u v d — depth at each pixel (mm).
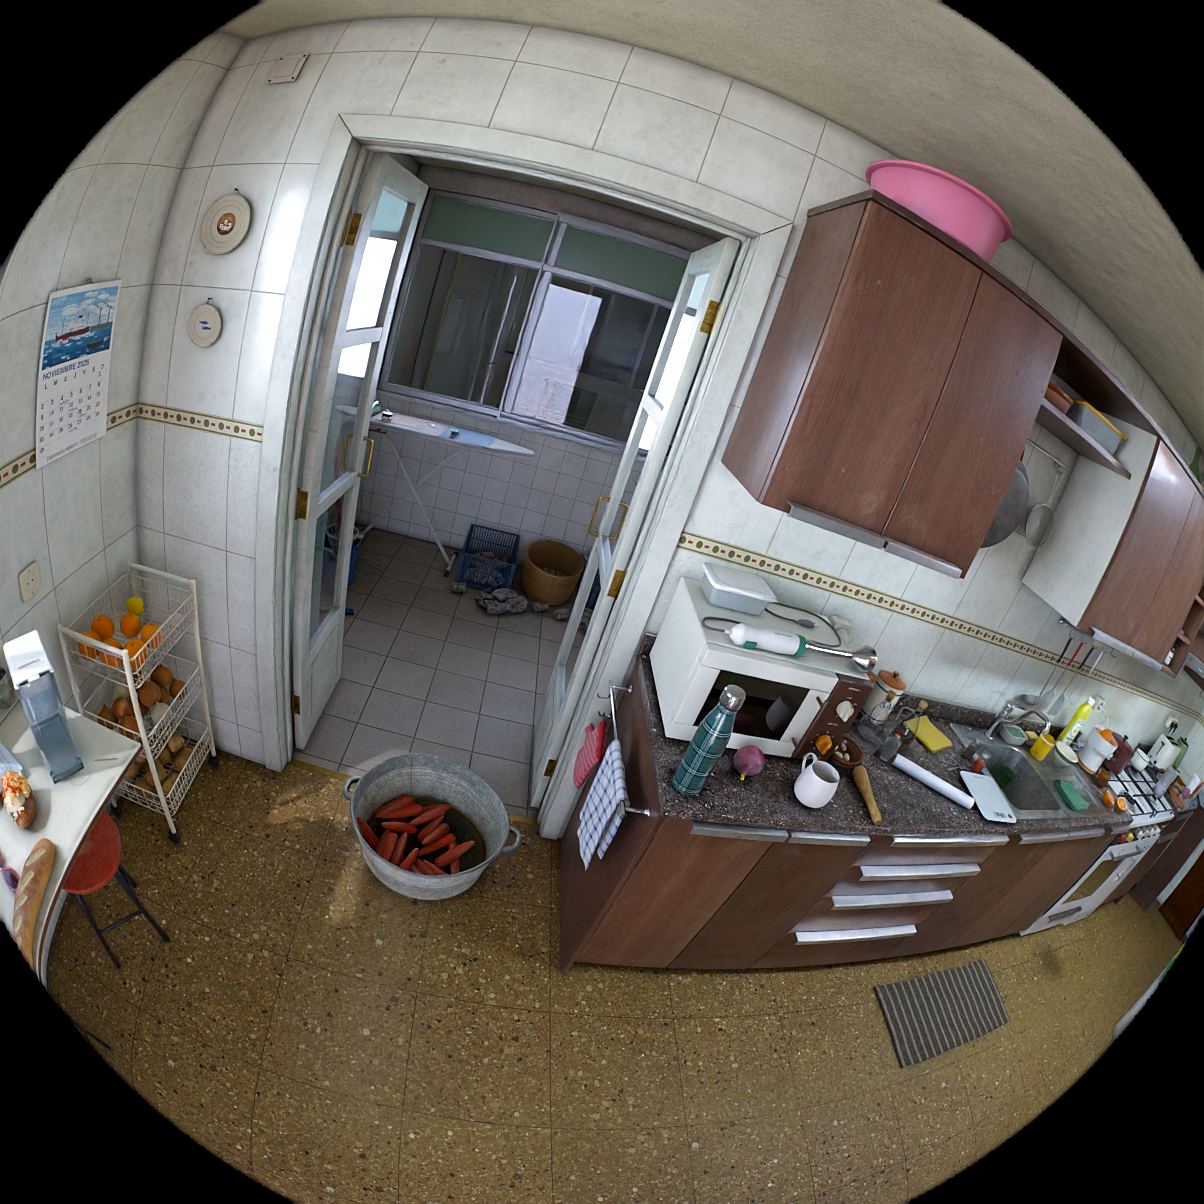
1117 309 1005
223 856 1450
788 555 1536
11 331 551
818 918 1460
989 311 913
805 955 1589
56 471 918
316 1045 1055
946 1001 1612
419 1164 828
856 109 862
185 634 1569
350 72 861
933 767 1528
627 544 1641
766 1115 1165
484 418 3470
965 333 940
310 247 1079
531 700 2729
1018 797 1714
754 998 1587
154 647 1202
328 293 1246
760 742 1333
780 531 1502
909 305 919
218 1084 780
